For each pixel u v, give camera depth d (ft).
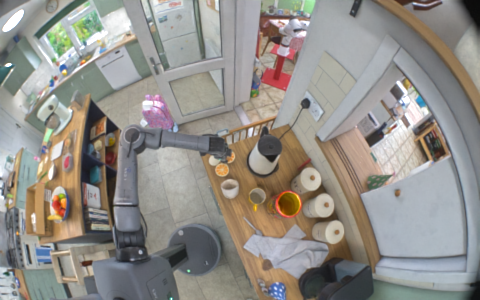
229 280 4.441
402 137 6.702
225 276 4.504
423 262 0.645
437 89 0.418
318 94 2.091
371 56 1.007
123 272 0.931
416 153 6.208
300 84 2.427
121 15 5.138
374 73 1.053
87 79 6.050
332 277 1.877
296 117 2.915
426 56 0.401
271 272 2.180
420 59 0.480
